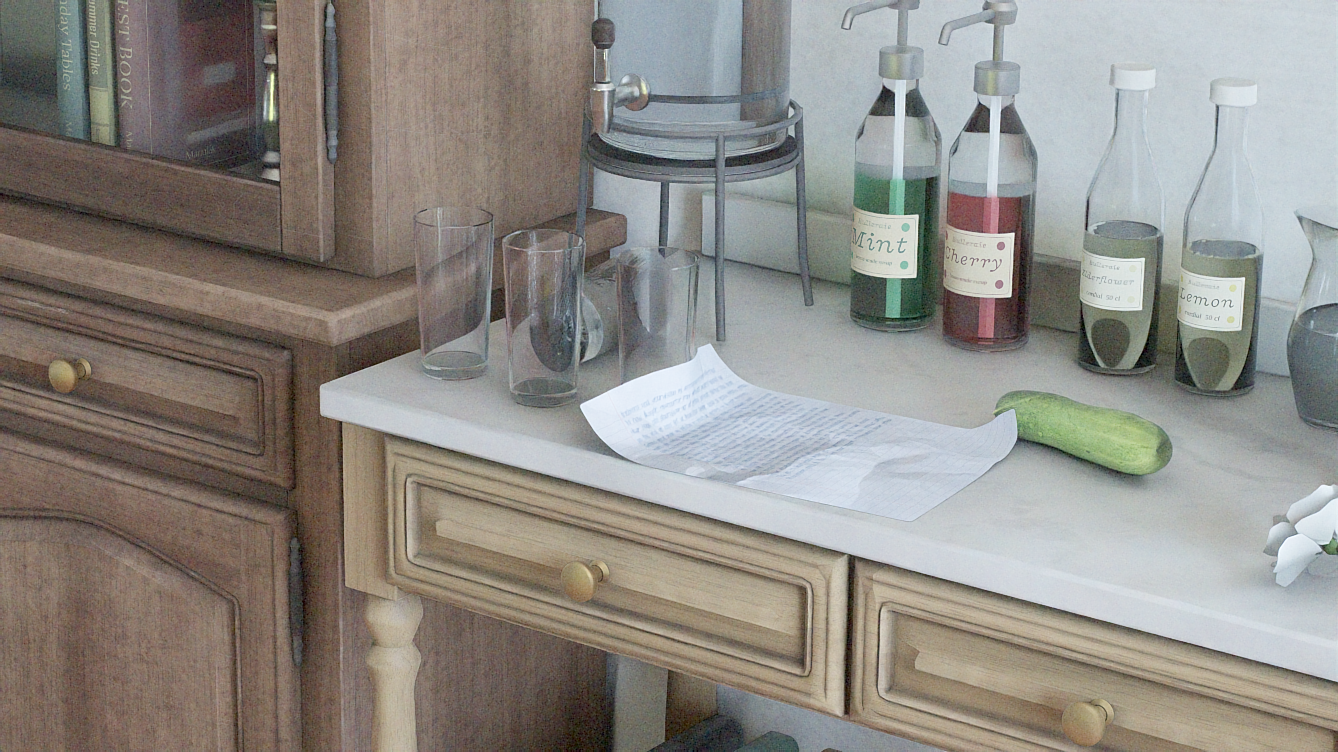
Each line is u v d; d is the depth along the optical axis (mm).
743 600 2539
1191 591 2323
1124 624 2331
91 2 3176
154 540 3056
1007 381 2764
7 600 3200
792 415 2672
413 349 2980
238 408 2967
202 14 3219
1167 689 2341
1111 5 2831
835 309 2952
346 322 2864
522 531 2657
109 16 3180
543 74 3091
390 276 2961
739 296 2986
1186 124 2816
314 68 2904
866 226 2866
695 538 2549
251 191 2984
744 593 2539
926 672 2454
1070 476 2545
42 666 3193
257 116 3410
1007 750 2426
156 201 3058
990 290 2814
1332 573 2359
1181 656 2319
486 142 3041
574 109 3139
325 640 2987
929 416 2676
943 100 2952
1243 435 2641
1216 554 2391
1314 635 2249
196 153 3249
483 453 2645
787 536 2487
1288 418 2682
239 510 2983
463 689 3137
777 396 2716
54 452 3113
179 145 3228
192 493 3015
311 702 3017
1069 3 2855
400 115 2936
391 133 2931
